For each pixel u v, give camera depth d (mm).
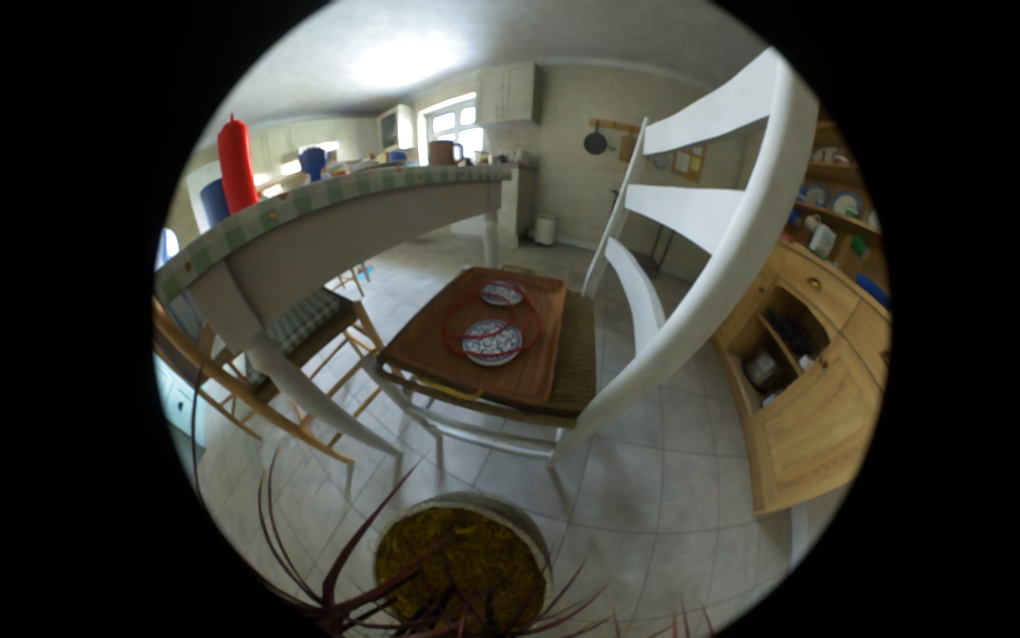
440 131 1946
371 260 1793
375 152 1868
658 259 1930
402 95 1307
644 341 159
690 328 95
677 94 696
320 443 297
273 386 187
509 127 1564
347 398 600
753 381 581
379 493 362
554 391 270
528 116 1258
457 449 542
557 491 450
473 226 2003
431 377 275
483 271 524
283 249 131
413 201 337
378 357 287
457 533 172
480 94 1175
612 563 239
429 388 261
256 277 99
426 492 409
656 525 308
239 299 74
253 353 101
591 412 195
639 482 443
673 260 1846
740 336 708
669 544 238
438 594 80
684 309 100
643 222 1766
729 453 426
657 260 1943
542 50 744
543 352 321
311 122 706
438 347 314
